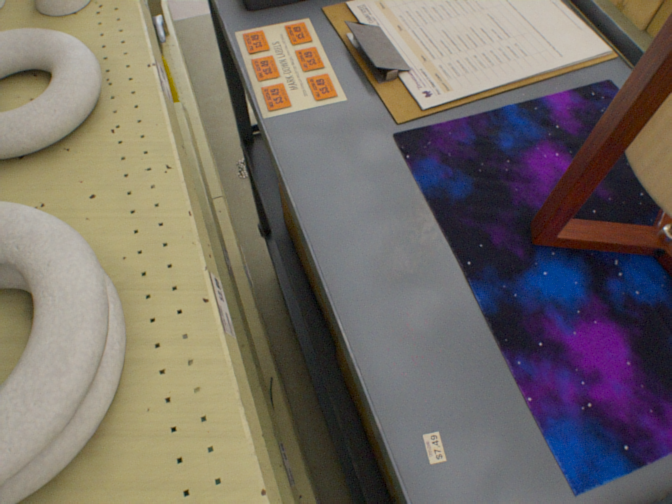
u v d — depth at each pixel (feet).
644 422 1.256
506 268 1.470
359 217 1.564
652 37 6.541
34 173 1.695
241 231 4.884
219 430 1.283
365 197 1.604
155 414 1.299
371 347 1.352
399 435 1.238
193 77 5.978
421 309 1.411
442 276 1.465
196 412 1.304
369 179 1.641
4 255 1.237
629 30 6.604
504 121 1.778
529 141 1.729
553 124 1.776
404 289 1.441
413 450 1.220
